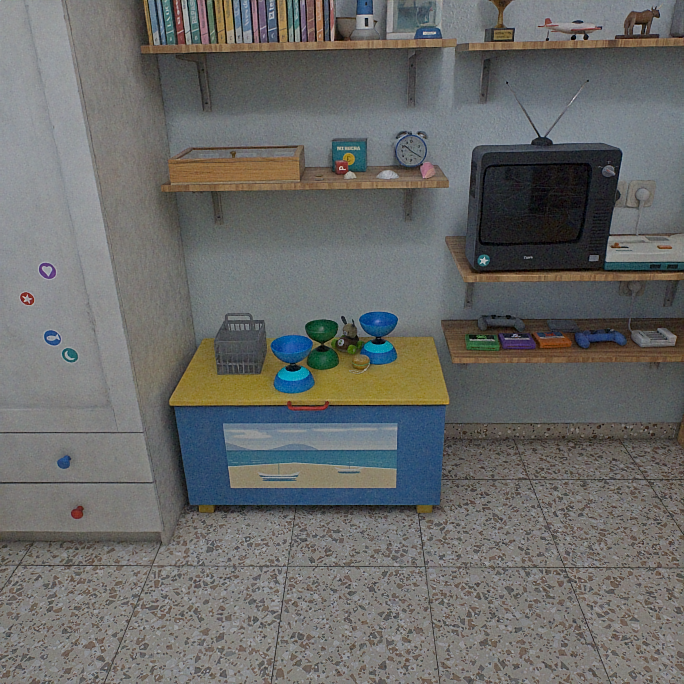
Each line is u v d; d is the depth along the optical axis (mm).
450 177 1926
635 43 1538
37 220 1414
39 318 1521
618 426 2290
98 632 1581
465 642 1532
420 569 1752
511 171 1543
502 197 1567
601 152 1518
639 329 2024
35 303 1504
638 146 1872
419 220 1987
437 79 1806
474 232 1606
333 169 1826
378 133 1875
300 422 1805
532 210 1580
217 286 2102
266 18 1545
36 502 1771
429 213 1976
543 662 1478
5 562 1809
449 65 1789
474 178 1586
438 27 1639
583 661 1478
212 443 1845
